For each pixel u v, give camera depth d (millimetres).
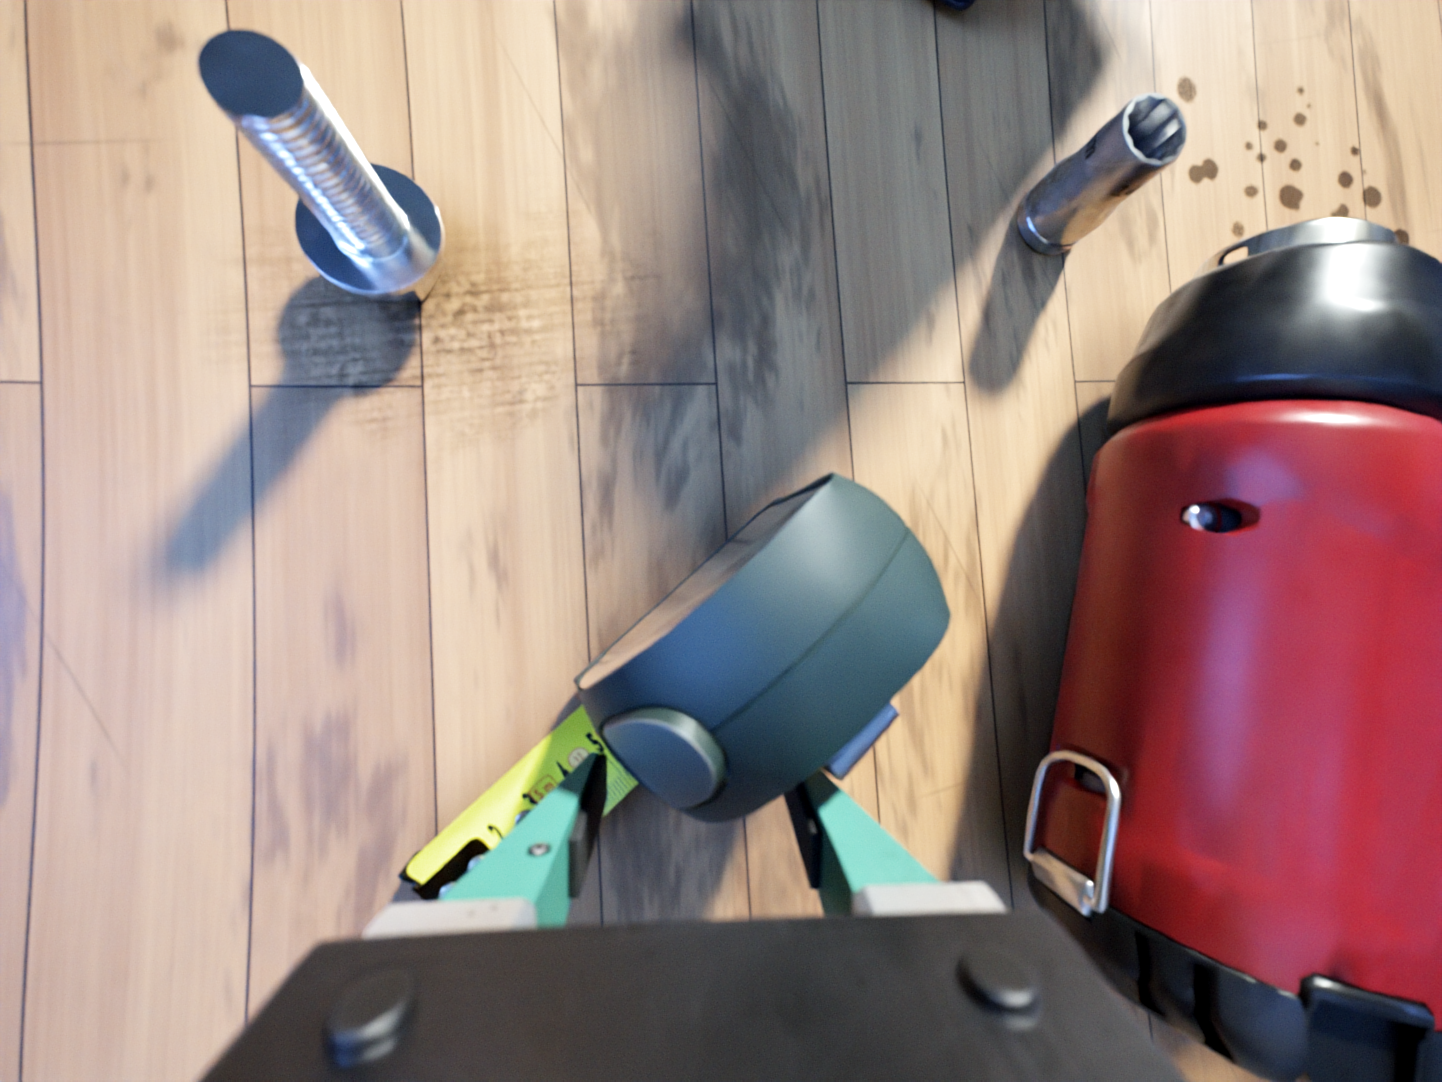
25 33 144
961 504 177
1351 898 111
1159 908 120
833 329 174
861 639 94
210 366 144
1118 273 193
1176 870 120
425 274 140
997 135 188
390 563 148
